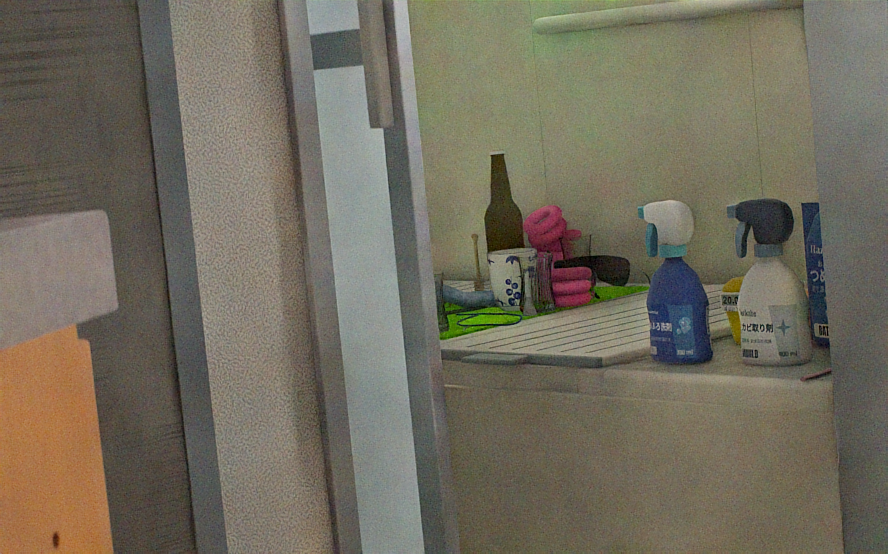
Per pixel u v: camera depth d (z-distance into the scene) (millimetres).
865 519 2438
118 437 1553
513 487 2892
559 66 3688
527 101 3760
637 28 3540
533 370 2834
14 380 678
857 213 2385
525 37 3740
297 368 1748
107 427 1547
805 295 2615
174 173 1584
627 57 3566
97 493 741
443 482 1927
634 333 2957
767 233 2617
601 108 3628
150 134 1571
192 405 1598
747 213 2632
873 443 2414
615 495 2748
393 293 1939
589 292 3485
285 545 1740
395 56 1886
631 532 2735
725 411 2586
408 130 1892
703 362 2715
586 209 3689
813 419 2485
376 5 1877
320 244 1752
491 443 2913
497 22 3788
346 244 1968
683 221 2697
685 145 3498
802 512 2517
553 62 3698
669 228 2714
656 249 2766
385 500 1982
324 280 1755
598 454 2760
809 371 2558
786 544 2543
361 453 1994
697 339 2703
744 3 3277
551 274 3315
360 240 1956
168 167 1580
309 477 1758
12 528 669
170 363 1586
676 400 2646
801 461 2507
